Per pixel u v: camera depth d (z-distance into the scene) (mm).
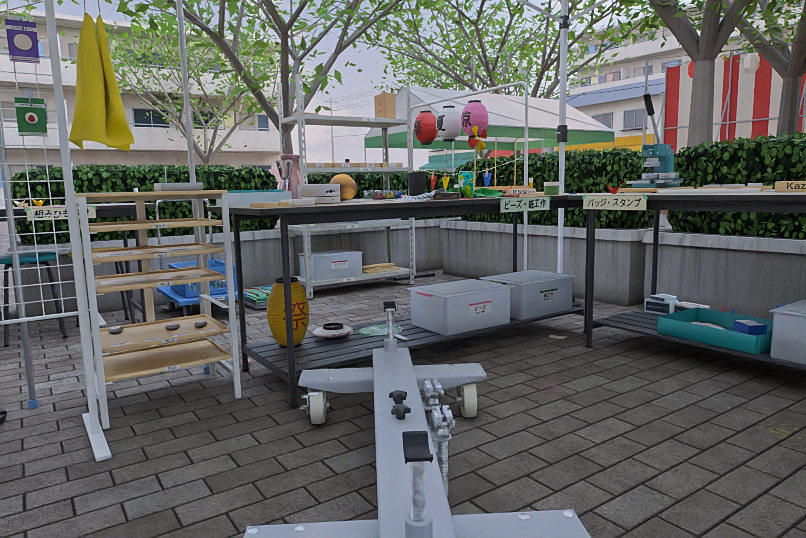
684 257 3113
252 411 1959
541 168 3971
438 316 2440
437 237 5121
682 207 2178
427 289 2542
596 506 1337
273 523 1298
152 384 2262
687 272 3108
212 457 1630
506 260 4259
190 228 3966
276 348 2295
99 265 3618
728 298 2940
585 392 2056
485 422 1819
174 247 2186
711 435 1685
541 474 1486
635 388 2086
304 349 2275
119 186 3667
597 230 3558
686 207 2165
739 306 2899
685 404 1922
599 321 2601
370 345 2304
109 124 1999
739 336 2093
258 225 4247
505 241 4248
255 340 2886
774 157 2758
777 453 1565
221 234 4026
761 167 2807
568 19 3247
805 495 1356
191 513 1348
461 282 2698
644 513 1299
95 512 1362
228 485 1471
